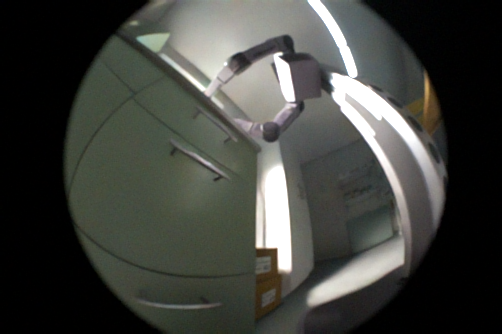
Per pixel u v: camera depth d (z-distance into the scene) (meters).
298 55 0.427
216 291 0.152
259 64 1.359
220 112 0.397
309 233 1.195
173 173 0.213
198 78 1.282
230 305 0.143
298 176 1.599
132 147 0.145
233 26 0.852
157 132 0.202
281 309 0.325
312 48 1.054
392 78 0.813
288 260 0.674
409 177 0.101
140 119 0.168
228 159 0.376
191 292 0.113
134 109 0.154
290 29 0.865
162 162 0.198
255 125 0.660
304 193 1.566
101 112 0.072
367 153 2.035
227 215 0.288
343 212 1.900
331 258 1.525
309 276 0.900
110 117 0.097
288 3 0.472
